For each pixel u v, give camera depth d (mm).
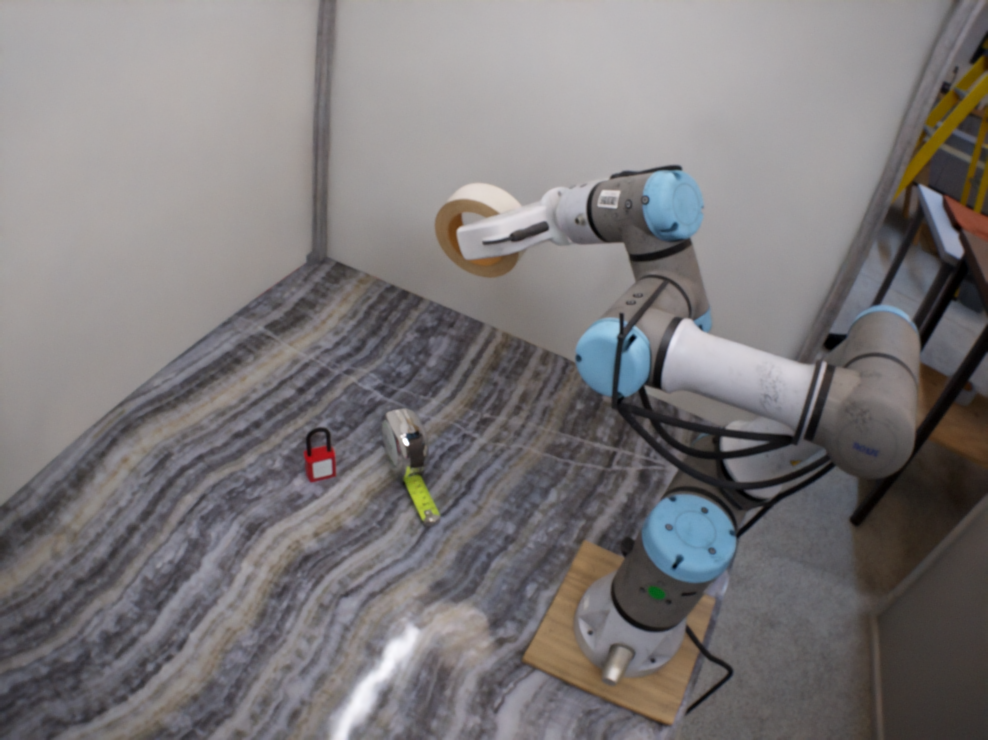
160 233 796
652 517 569
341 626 662
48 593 603
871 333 478
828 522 1847
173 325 896
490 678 641
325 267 1159
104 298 743
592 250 927
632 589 592
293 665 616
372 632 663
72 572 632
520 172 909
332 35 903
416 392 952
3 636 550
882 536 1821
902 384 416
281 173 985
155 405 852
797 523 1832
